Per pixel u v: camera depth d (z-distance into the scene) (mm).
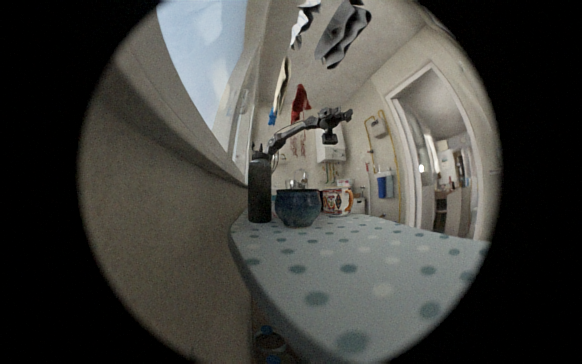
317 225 241
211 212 278
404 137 1009
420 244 66
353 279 60
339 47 403
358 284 53
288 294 54
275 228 226
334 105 2095
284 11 466
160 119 55
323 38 431
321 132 1882
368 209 1486
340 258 97
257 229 214
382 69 979
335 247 126
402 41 412
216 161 205
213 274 204
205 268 176
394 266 57
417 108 1484
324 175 1929
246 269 84
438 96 834
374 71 1110
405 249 73
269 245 142
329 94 1808
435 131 1952
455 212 478
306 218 212
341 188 305
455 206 498
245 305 404
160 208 93
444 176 1452
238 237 162
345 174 2074
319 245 138
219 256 280
